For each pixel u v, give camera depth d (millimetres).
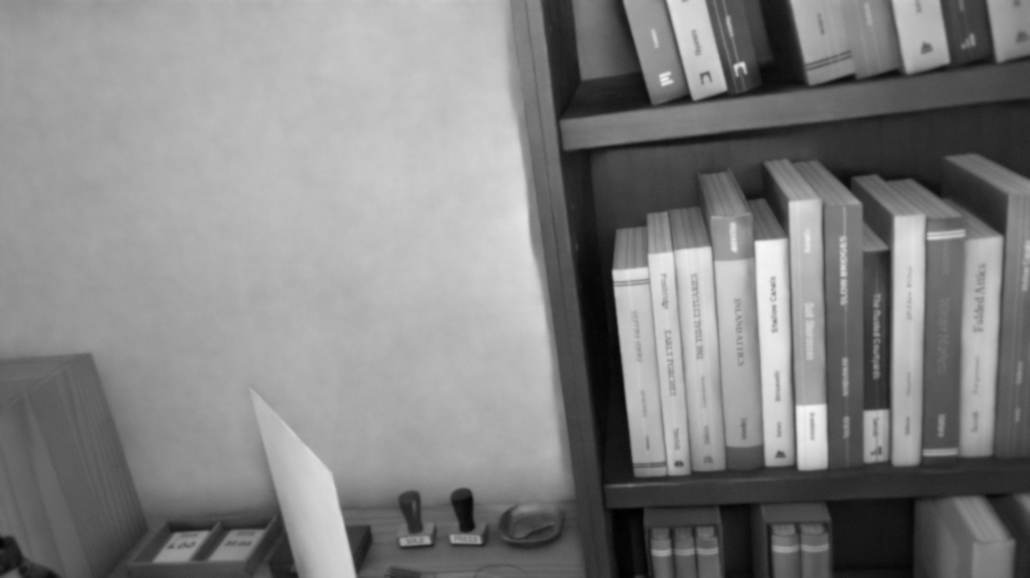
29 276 1022
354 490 1060
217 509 1101
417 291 955
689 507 746
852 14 543
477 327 960
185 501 1104
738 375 636
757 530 785
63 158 962
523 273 930
